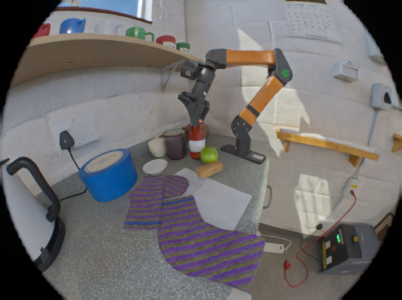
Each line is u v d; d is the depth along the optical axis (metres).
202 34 0.501
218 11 0.370
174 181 0.306
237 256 0.111
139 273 0.092
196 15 0.441
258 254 0.111
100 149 0.341
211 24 0.438
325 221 0.409
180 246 0.140
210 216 0.203
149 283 0.080
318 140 0.317
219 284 0.085
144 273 0.094
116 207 0.212
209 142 0.598
